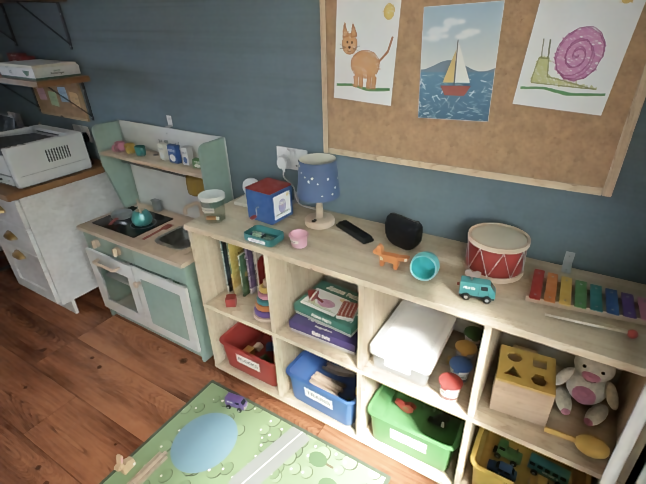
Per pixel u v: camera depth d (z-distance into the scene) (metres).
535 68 1.087
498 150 1.220
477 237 1.197
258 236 1.429
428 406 1.672
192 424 1.693
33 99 2.475
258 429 1.665
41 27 2.139
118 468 1.481
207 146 1.691
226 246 1.703
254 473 1.509
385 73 1.296
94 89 2.131
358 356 1.372
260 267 1.737
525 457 1.480
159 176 2.105
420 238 1.318
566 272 1.217
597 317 1.044
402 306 1.537
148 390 1.858
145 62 1.855
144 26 1.766
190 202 2.064
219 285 1.775
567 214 1.210
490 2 1.078
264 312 1.609
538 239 1.283
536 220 1.262
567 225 1.223
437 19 1.158
